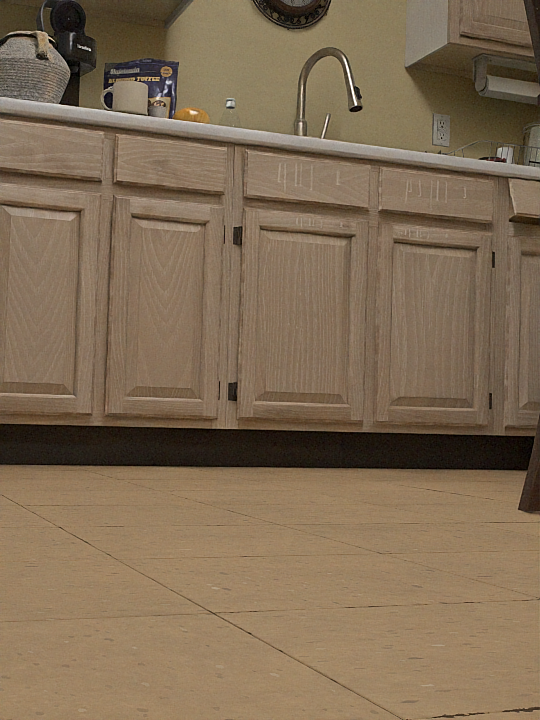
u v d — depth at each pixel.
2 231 2.744
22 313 2.747
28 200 2.760
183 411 2.893
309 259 3.042
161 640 0.748
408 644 0.760
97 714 0.564
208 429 3.013
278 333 3.001
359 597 0.947
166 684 0.629
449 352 3.198
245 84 3.666
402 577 1.072
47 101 2.876
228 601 0.908
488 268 3.255
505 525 1.623
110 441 2.911
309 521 1.592
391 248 3.137
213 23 3.631
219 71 3.634
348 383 3.082
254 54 3.682
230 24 3.653
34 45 2.849
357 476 2.767
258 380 2.984
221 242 2.947
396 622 0.839
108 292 2.850
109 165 2.861
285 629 0.799
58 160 2.791
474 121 3.993
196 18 3.610
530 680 0.666
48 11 3.429
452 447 3.296
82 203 2.811
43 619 0.808
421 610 0.894
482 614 0.884
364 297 3.100
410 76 3.901
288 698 0.607
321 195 3.063
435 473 3.027
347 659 0.707
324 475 2.768
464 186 3.235
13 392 2.744
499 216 3.300
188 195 2.939
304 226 3.039
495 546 1.354
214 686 0.628
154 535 1.359
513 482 2.718
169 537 1.343
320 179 3.063
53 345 2.773
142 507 1.733
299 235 3.043
